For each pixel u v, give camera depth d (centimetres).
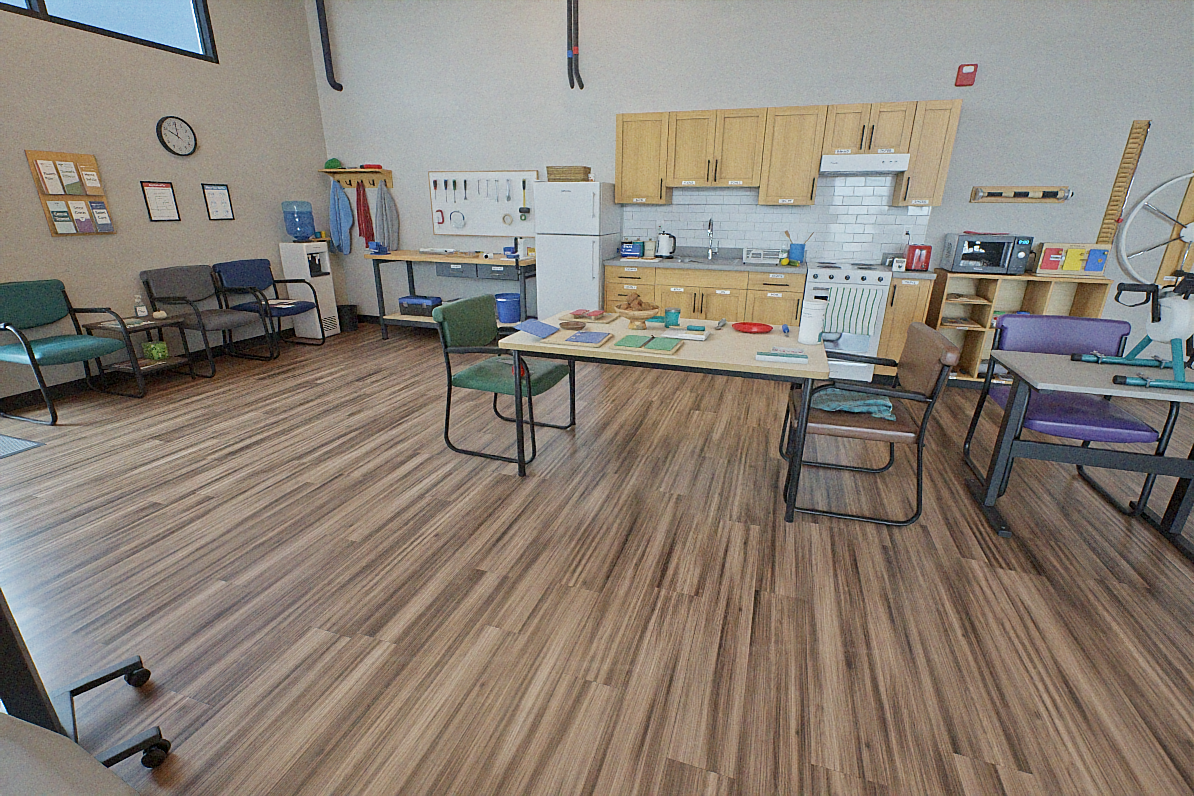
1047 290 400.2
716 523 248.3
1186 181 386.8
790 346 258.2
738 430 351.7
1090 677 168.3
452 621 188.5
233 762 140.4
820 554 226.8
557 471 295.3
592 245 461.7
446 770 138.9
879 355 433.3
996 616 193.2
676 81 468.4
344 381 440.9
